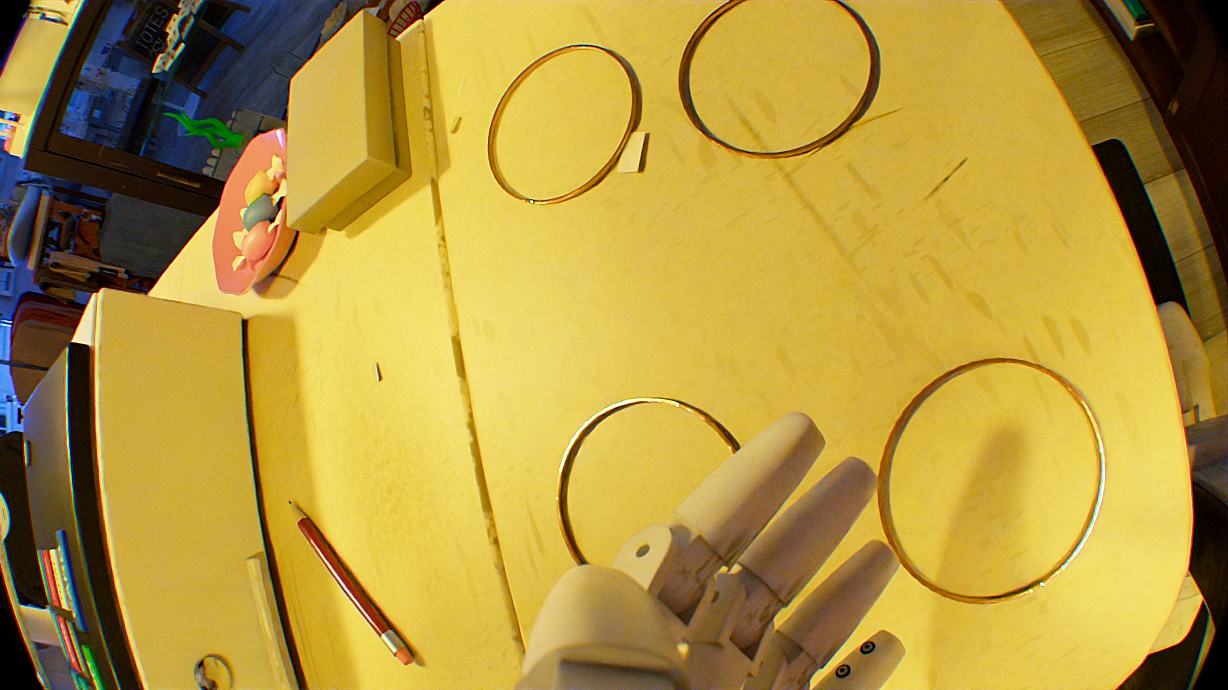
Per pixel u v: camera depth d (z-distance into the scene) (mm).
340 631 247
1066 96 967
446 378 227
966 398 140
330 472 259
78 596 183
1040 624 119
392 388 242
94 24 664
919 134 153
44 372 2087
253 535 270
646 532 101
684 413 179
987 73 143
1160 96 757
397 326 245
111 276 2032
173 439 246
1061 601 118
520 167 222
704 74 189
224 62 3160
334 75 251
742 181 179
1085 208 127
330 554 248
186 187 1027
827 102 168
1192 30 548
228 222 320
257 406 300
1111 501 115
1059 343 129
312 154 248
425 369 233
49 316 2198
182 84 3040
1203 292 774
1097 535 116
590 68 213
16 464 963
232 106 2882
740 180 179
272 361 296
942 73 150
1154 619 98
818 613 109
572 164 210
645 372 187
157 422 240
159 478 231
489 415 215
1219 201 628
